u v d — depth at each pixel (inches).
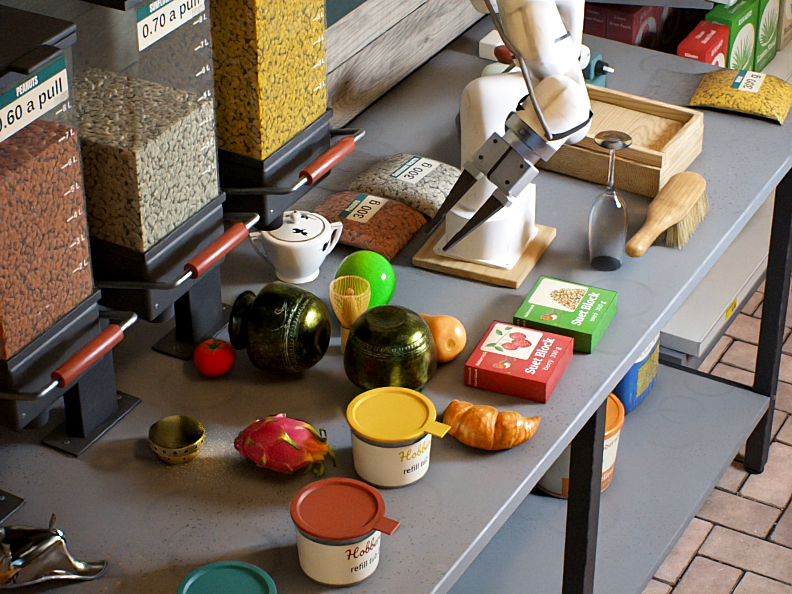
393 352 102.00
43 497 98.08
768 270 143.03
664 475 140.30
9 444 101.86
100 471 99.95
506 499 98.05
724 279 167.26
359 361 102.76
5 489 98.61
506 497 98.19
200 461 100.71
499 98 111.54
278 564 93.79
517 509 137.10
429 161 124.48
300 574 93.17
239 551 94.61
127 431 102.89
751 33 156.88
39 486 98.85
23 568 89.50
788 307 173.65
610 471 138.22
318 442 98.74
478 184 114.26
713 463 141.46
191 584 87.51
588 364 108.15
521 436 100.93
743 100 132.84
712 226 120.89
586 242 119.25
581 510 115.82
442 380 106.88
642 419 146.11
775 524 147.94
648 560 132.30
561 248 118.65
